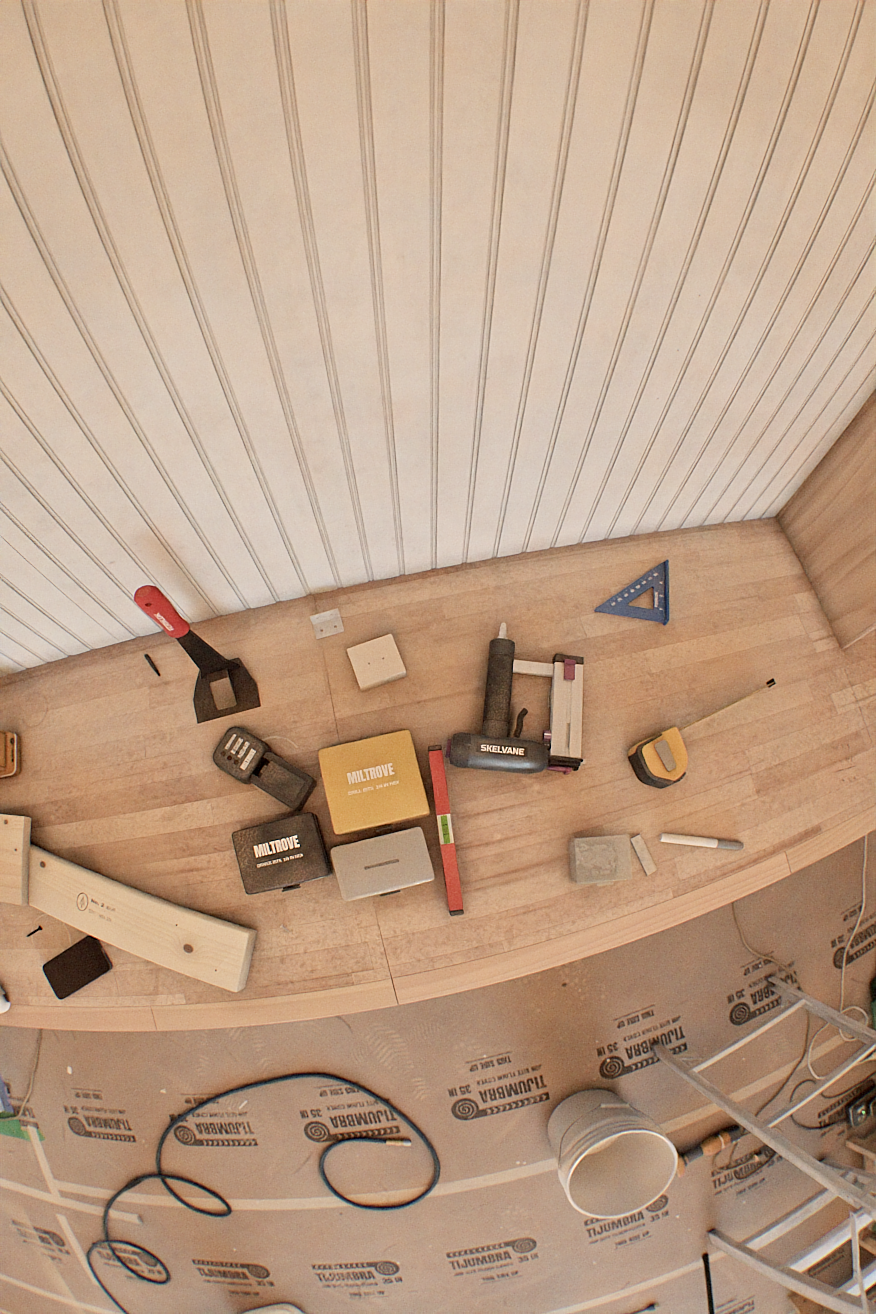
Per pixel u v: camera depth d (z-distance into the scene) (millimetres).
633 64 199
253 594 804
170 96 178
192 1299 888
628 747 766
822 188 284
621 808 734
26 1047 1260
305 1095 1294
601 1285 973
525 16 163
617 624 836
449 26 171
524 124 255
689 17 144
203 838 713
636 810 733
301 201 294
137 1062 1293
